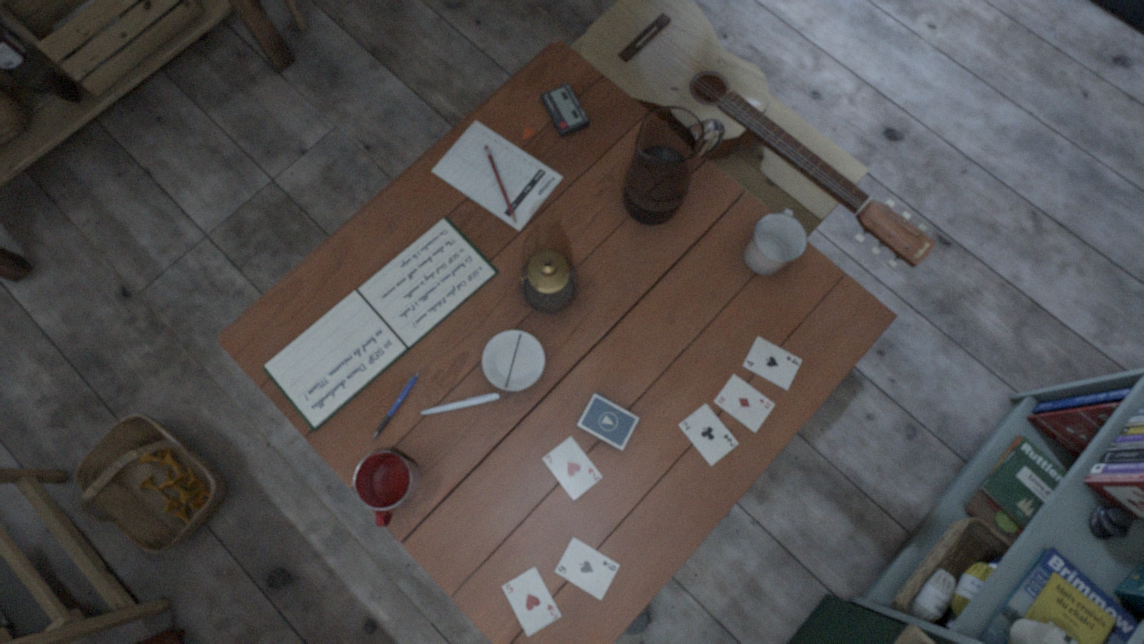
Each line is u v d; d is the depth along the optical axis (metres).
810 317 1.034
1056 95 1.984
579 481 0.968
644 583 0.931
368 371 1.004
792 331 1.029
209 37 2.067
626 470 0.973
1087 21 2.053
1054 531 1.250
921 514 1.663
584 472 0.972
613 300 1.044
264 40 1.892
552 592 0.929
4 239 1.886
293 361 1.010
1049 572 1.218
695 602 1.611
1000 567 1.239
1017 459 1.586
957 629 1.205
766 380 1.008
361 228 1.081
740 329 1.030
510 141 1.122
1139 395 1.318
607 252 1.066
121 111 1.997
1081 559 1.236
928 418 1.727
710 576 1.627
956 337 1.786
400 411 0.999
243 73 2.030
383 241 1.074
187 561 1.646
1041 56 2.021
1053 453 1.622
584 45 1.409
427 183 1.102
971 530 1.555
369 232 1.079
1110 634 1.190
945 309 1.808
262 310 1.044
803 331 1.028
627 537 0.948
